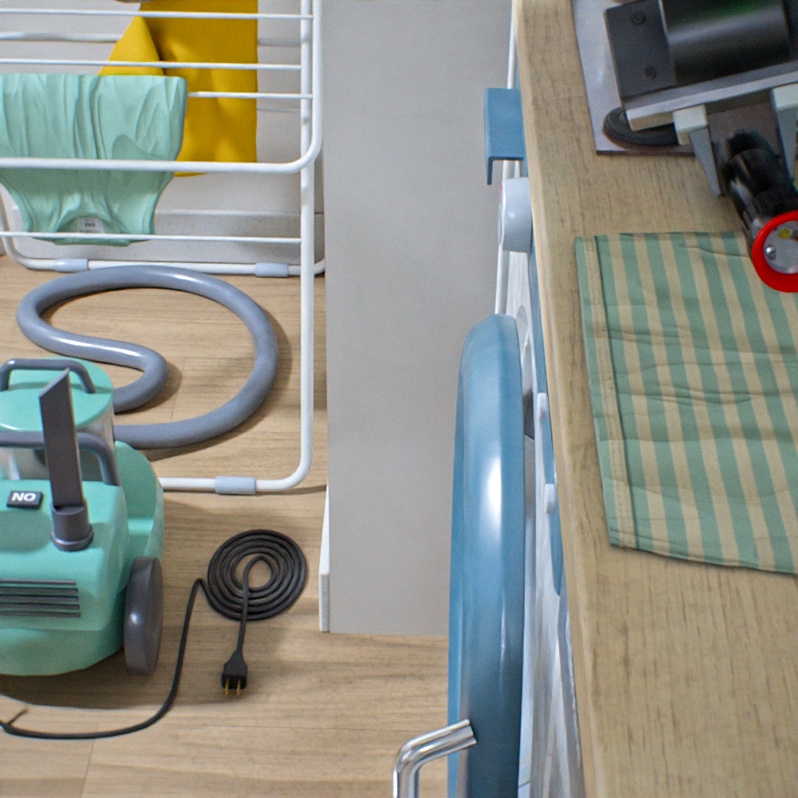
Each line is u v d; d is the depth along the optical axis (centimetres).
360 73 149.9
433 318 164.5
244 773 171.0
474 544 105.0
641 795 48.9
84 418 179.3
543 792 93.2
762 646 54.3
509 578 103.1
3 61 192.5
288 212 253.5
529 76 92.5
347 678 182.7
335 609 186.7
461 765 106.7
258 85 242.2
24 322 237.6
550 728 90.2
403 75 149.9
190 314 245.6
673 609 55.7
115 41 224.6
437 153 154.2
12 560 168.4
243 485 208.5
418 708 179.1
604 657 53.8
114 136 191.4
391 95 151.0
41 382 183.9
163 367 228.4
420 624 187.7
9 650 172.8
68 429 162.0
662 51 77.2
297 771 171.3
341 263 161.2
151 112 190.0
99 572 168.4
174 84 189.5
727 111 88.3
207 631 188.6
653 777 49.5
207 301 248.7
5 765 171.4
